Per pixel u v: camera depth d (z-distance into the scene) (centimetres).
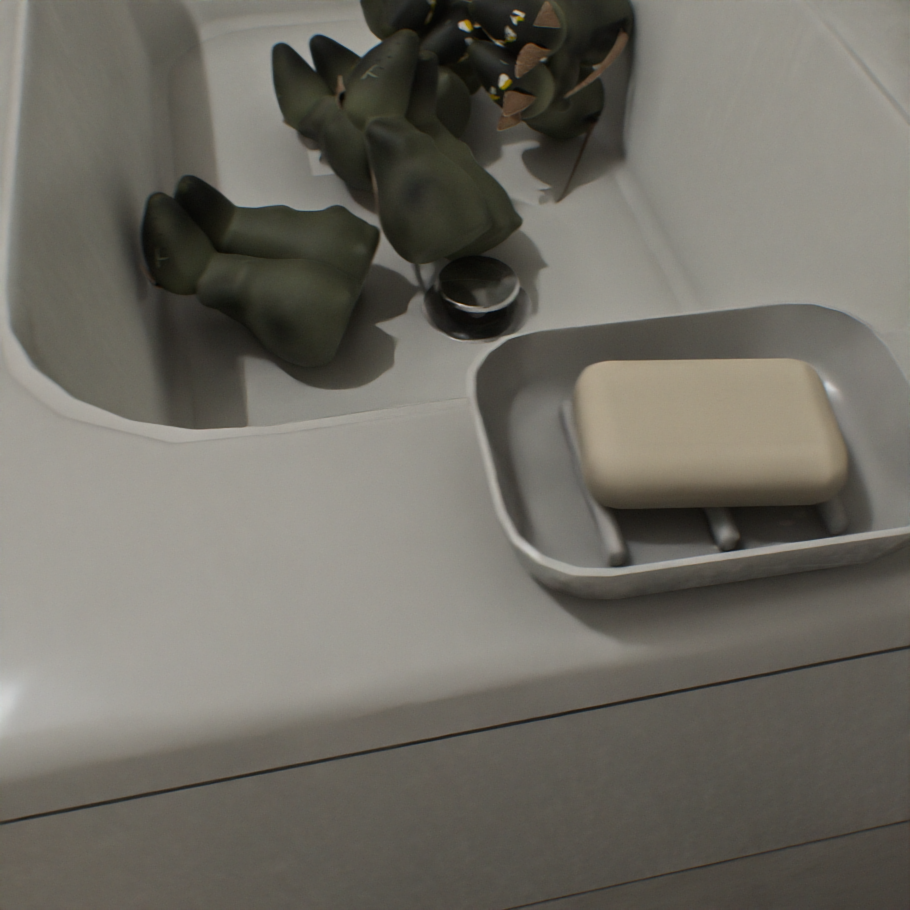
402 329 57.6
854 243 46.0
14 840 27.5
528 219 63.9
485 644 27.1
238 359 55.9
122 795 27.0
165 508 29.6
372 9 67.5
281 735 26.5
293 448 31.1
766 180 52.3
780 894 45.7
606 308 59.1
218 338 56.8
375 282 60.0
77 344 40.6
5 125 41.4
